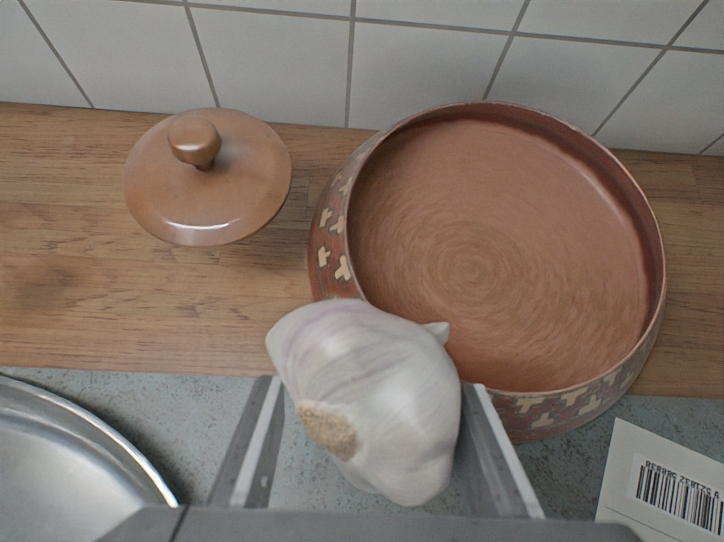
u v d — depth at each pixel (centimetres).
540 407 25.1
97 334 31.5
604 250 34.0
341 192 29.0
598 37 30.2
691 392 33.0
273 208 24.5
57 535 26.5
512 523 8.3
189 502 27.8
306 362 12.5
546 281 34.4
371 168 34.6
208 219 23.5
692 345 34.4
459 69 33.1
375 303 31.9
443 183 36.3
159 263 33.7
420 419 12.0
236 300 33.1
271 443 12.8
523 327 32.9
